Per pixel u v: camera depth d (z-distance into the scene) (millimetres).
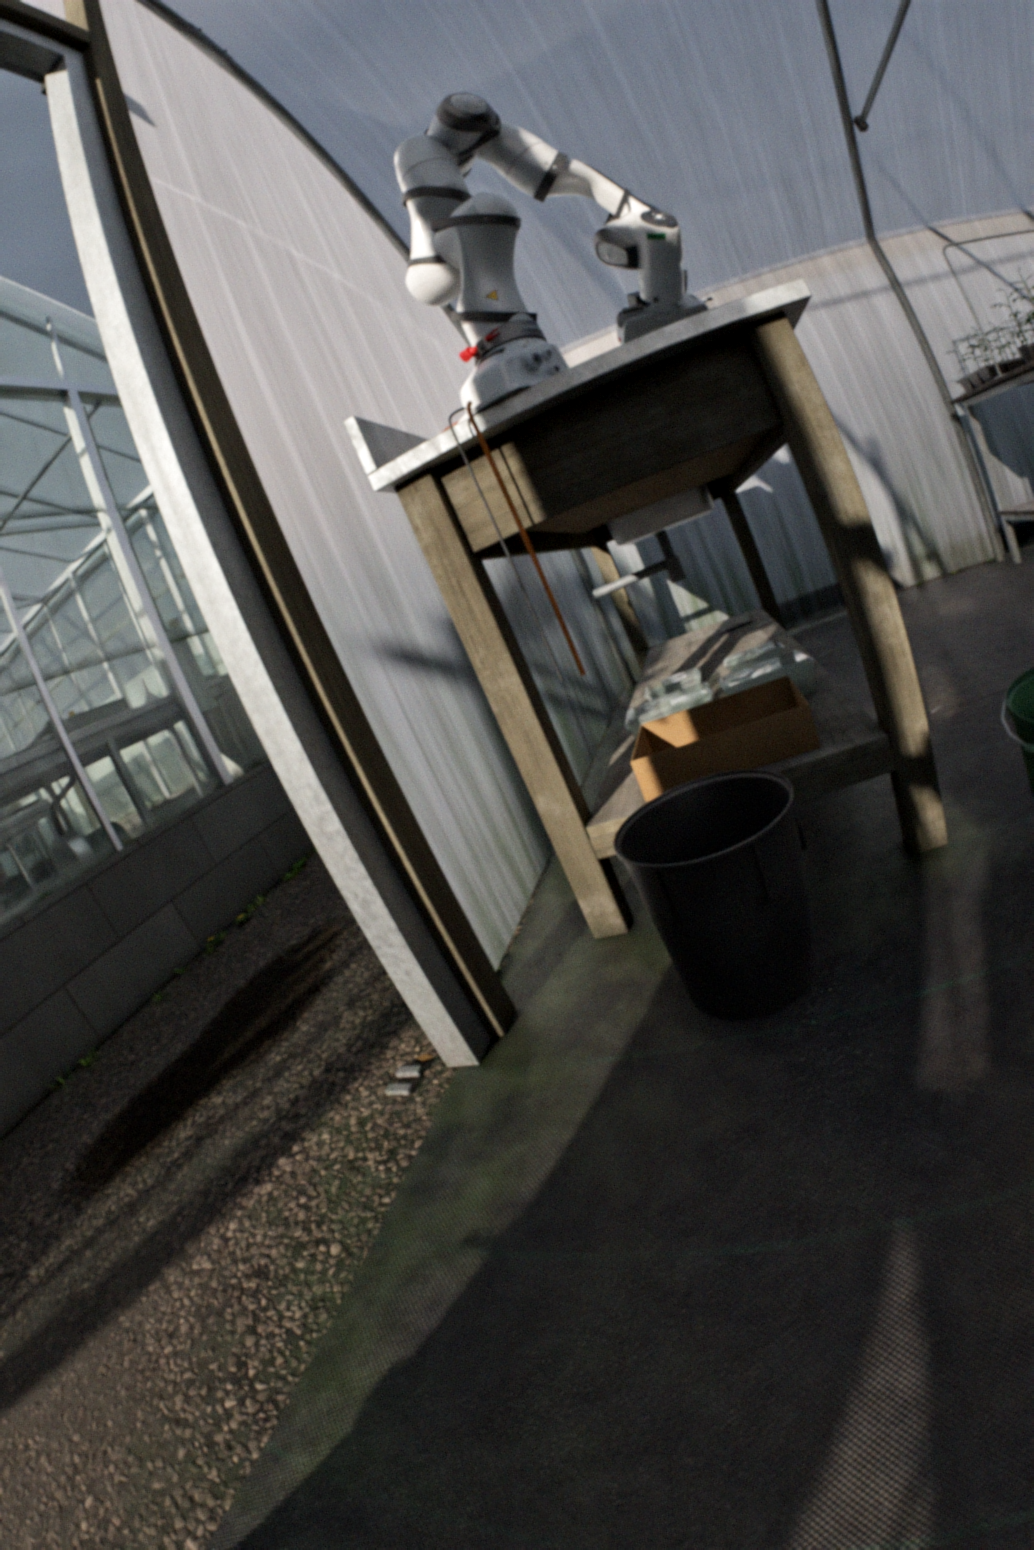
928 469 2314
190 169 827
